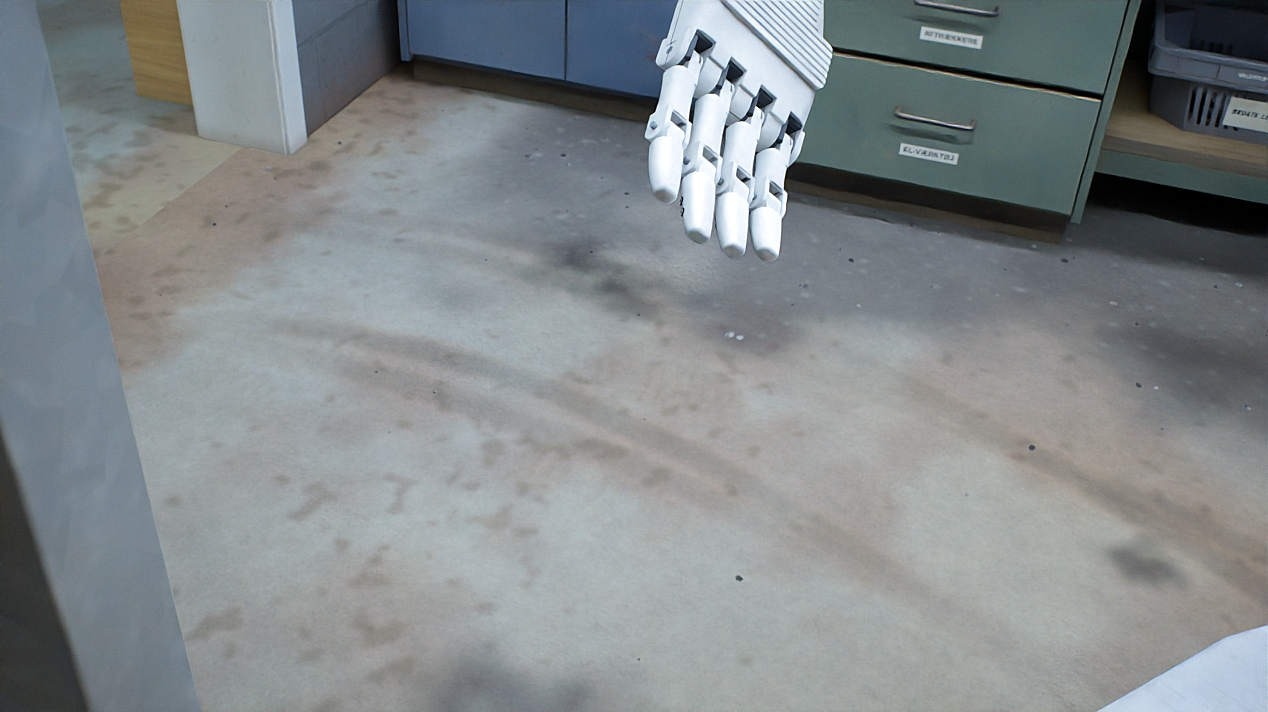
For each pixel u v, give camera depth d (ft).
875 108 7.978
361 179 8.557
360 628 5.433
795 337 7.306
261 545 5.797
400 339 7.119
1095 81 7.448
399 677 5.233
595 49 9.092
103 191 8.284
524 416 6.626
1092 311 7.665
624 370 6.982
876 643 5.495
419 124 9.246
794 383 6.957
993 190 8.022
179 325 7.132
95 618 0.943
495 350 7.076
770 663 5.381
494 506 6.075
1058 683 5.358
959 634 5.556
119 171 8.505
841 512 6.149
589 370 6.968
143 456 6.243
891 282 7.822
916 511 6.178
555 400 6.744
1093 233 8.421
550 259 7.857
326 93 9.117
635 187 8.634
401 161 8.784
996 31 7.476
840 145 8.191
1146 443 6.675
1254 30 8.500
